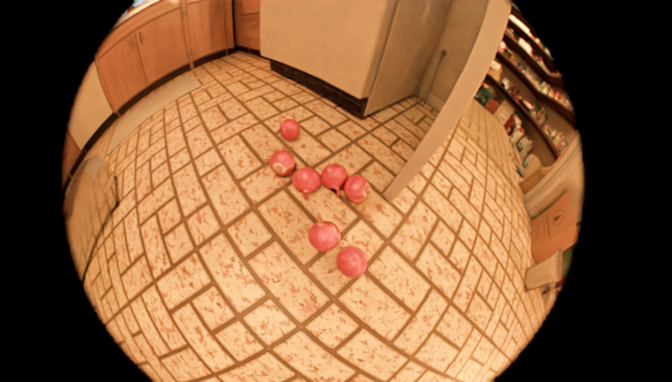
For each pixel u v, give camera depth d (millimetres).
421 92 925
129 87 547
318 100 743
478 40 101
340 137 611
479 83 146
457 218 476
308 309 307
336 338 270
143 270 248
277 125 613
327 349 251
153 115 624
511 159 887
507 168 767
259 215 417
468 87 165
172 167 455
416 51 539
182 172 451
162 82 865
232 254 351
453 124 223
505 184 650
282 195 457
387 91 642
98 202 200
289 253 375
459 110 201
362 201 475
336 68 528
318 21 426
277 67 862
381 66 473
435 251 406
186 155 491
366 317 303
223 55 1173
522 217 524
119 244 248
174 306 231
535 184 529
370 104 622
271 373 193
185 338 187
